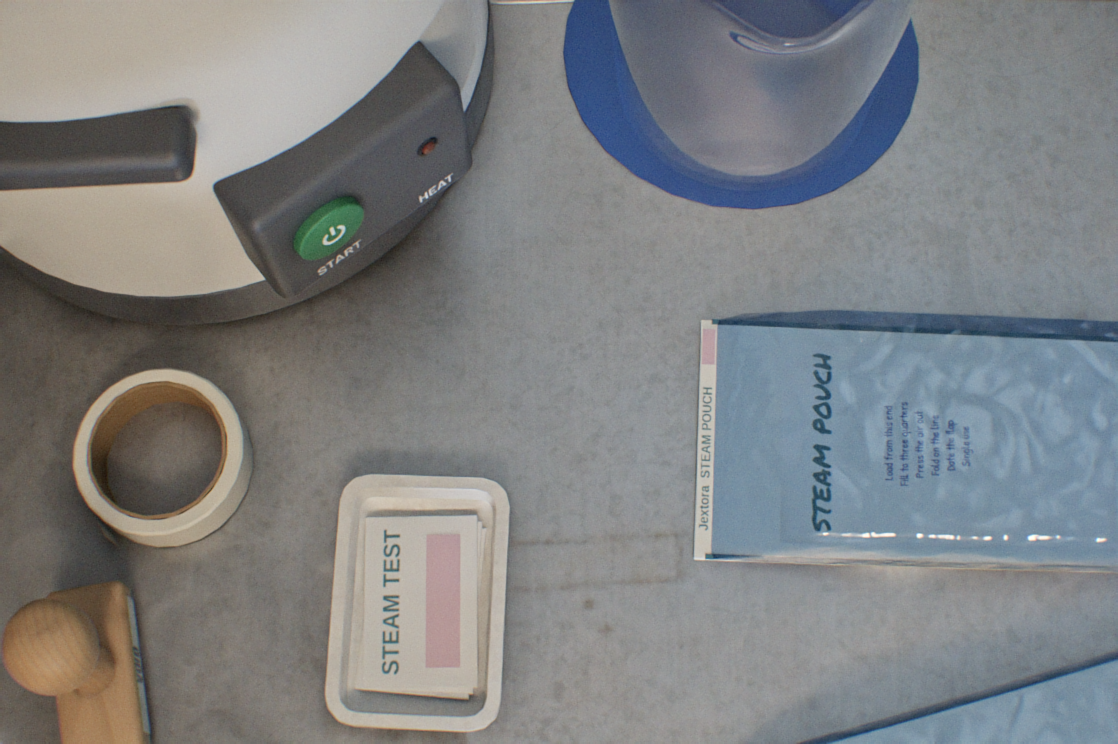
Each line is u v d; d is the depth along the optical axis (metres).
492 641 0.547
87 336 0.605
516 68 0.639
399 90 0.509
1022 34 0.639
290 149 0.503
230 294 0.579
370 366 0.597
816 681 0.553
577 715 0.551
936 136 0.624
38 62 0.418
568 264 0.609
